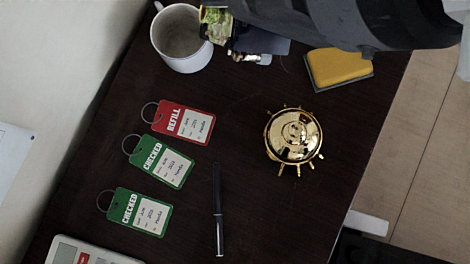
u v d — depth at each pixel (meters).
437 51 1.443
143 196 0.661
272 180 0.653
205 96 0.685
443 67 1.431
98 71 0.681
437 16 0.220
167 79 0.694
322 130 0.661
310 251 0.630
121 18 0.681
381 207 1.364
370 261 1.146
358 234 1.233
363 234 1.353
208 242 0.643
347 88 0.671
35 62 0.523
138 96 0.693
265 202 0.648
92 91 0.689
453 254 1.324
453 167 1.371
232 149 0.666
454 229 1.337
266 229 0.640
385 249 1.180
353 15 0.243
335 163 0.651
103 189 0.669
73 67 0.608
